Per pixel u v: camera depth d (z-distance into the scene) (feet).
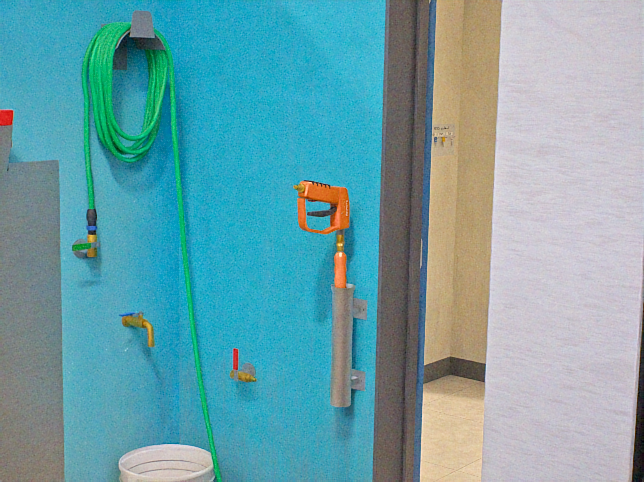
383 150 10.622
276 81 11.375
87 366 11.724
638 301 4.972
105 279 11.777
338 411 11.336
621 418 5.085
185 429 12.825
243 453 12.270
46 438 11.408
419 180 11.109
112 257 11.817
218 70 11.872
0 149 10.314
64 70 11.062
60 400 11.492
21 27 10.620
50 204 11.111
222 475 12.520
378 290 10.844
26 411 11.175
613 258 5.024
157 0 11.891
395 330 11.085
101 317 11.795
